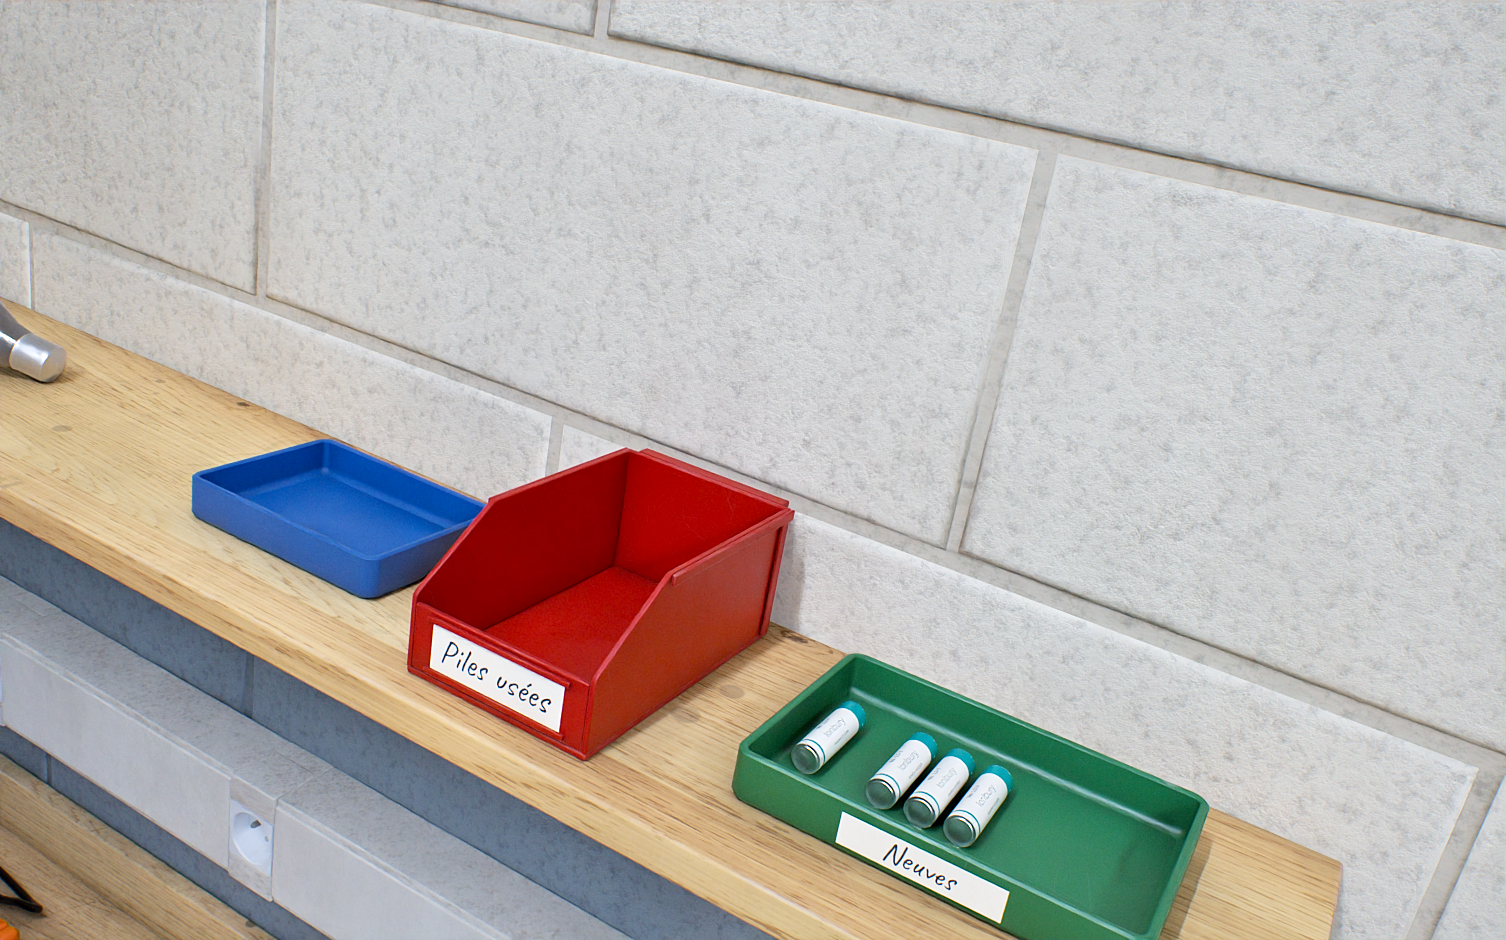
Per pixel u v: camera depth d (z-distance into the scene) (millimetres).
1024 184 577
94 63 878
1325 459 539
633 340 705
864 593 668
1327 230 519
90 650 1008
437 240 759
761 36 624
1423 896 563
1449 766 543
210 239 860
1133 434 578
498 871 847
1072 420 590
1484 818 544
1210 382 556
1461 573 523
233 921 1013
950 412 621
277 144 808
